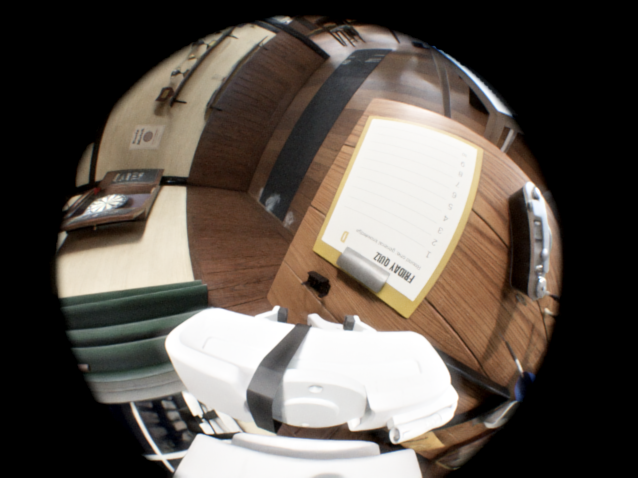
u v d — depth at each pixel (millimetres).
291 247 358
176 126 679
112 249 294
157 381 203
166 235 605
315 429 282
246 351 78
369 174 212
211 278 593
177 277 486
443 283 161
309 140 1141
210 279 586
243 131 1270
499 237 90
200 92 520
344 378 53
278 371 52
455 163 113
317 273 307
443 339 156
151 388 174
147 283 369
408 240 189
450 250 148
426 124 122
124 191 507
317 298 321
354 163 225
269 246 1057
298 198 1312
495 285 98
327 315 307
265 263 879
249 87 794
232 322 102
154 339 199
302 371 55
